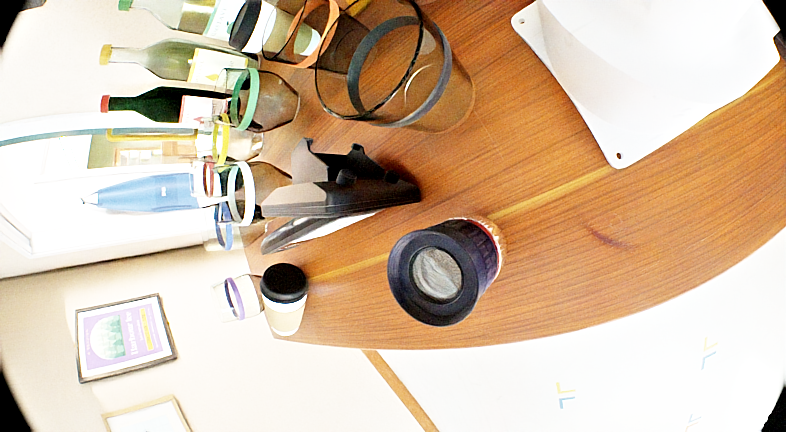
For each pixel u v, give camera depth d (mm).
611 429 609
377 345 251
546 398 852
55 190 533
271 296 265
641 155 98
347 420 1033
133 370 569
